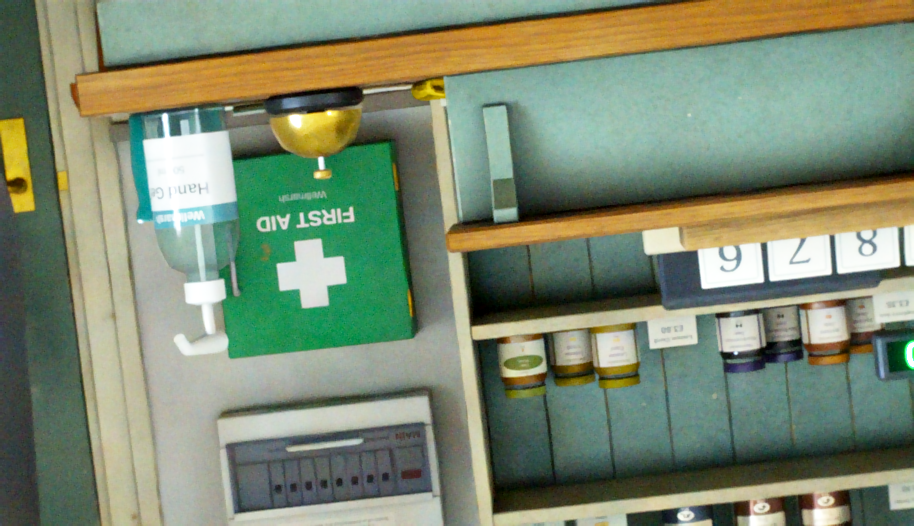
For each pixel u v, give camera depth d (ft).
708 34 6.878
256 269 13.946
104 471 14.461
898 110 6.980
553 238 6.756
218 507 14.483
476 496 13.349
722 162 7.006
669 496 13.321
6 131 14.372
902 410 14.010
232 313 13.966
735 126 6.999
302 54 6.920
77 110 14.323
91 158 14.338
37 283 14.438
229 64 6.929
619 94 7.004
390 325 13.939
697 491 13.323
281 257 13.937
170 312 14.421
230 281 13.955
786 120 6.993
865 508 14.052
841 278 7.646
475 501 14.428
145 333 14.434
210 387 14.441
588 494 13.642
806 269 6.948
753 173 7.005
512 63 6.902
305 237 13.925
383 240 13.911
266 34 6.979
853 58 6.975
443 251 14.343
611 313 13.270
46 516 14.522
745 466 13.967
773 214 6.734
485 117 6.971
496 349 14.069
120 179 14.362
